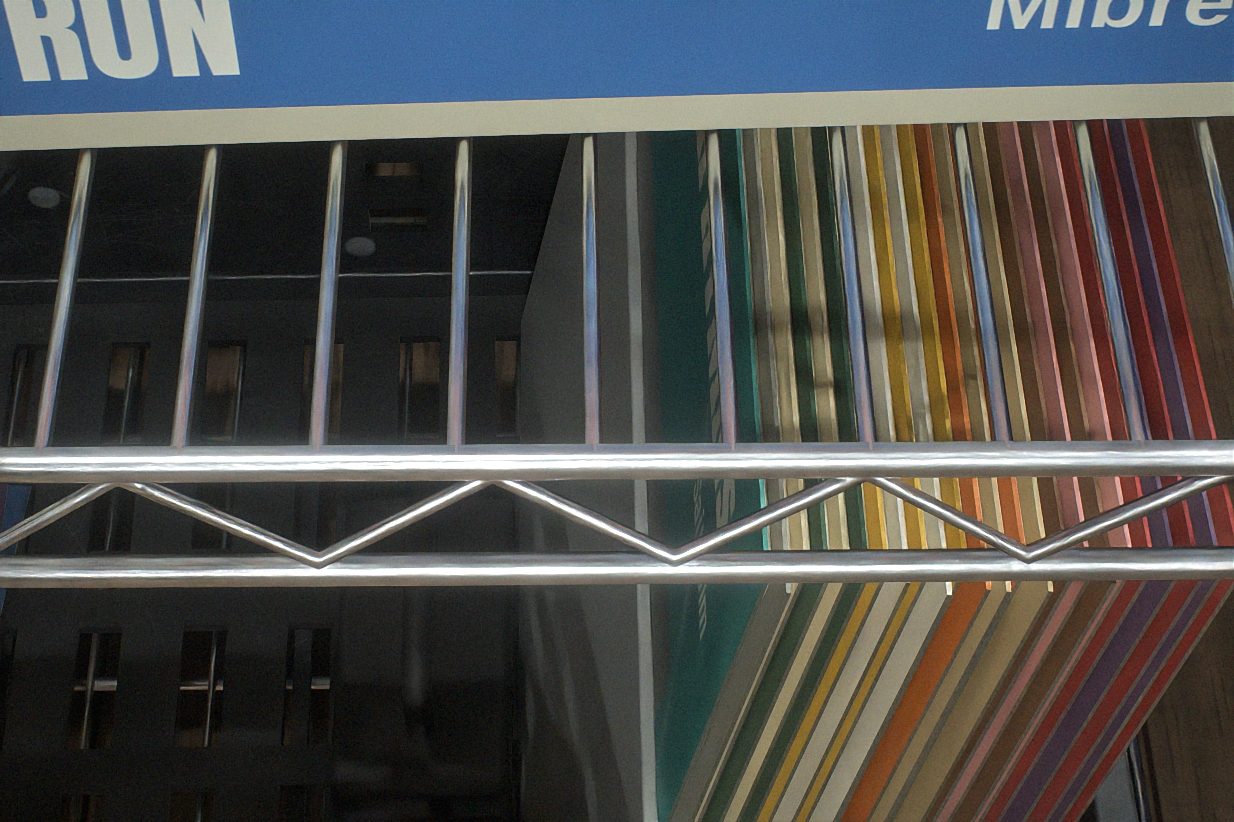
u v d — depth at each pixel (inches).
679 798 23.08
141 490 15.05
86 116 16.09
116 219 36.01
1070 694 21.77
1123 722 22.06
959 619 20.43
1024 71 16.01
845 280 15.79
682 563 15.80
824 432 20.95
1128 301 21.92
